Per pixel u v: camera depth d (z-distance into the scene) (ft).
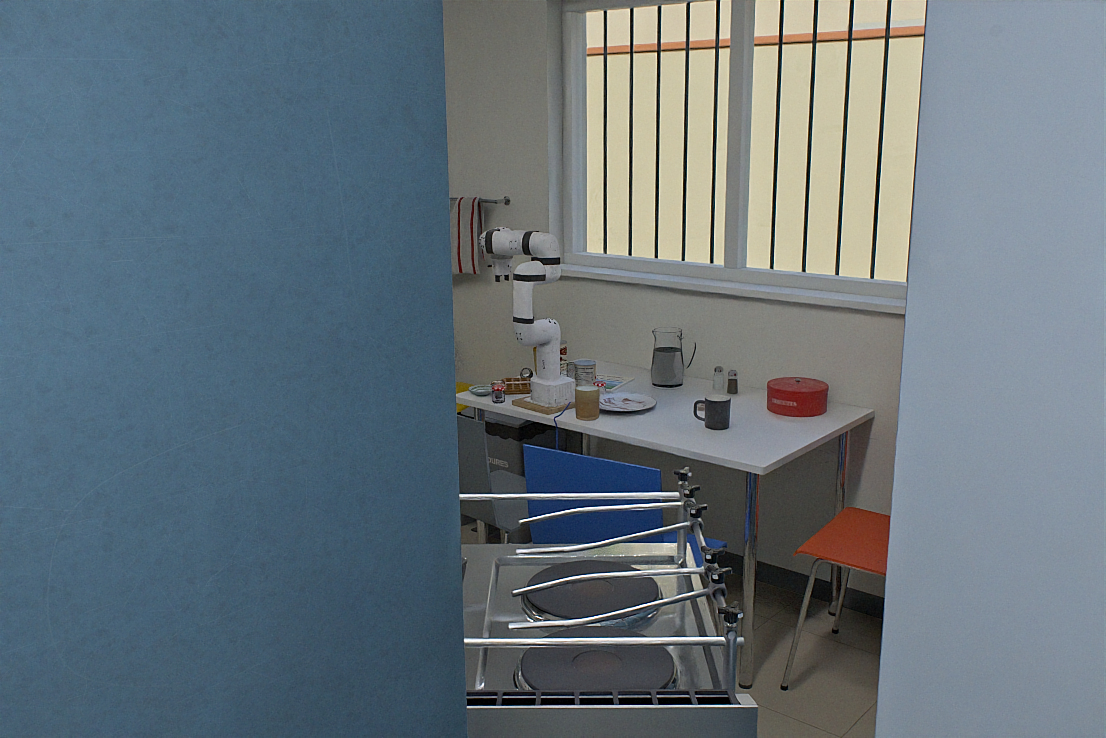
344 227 2.731
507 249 11.311
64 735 2.372
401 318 2.922
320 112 2.623
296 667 2.837
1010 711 2.290
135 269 2.328
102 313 2.288
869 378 11.299
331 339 2.755
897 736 2.485
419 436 3.042
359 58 2.685
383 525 2.991
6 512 2.200
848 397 11.503
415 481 3.057
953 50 2.106
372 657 3.038
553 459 9.238
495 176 14.330
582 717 4.322
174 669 2.557
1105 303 2.011
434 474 3.110
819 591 12.184
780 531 12.408
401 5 2.757
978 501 2.248
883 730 2.507
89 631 2.379
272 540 2.714
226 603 2.639
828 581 12.096
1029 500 2.177
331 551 2.865
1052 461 2.132
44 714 2.330
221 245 2.476
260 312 2.583
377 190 2.792
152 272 2.359
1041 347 2.103
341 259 2.740
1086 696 2.176
